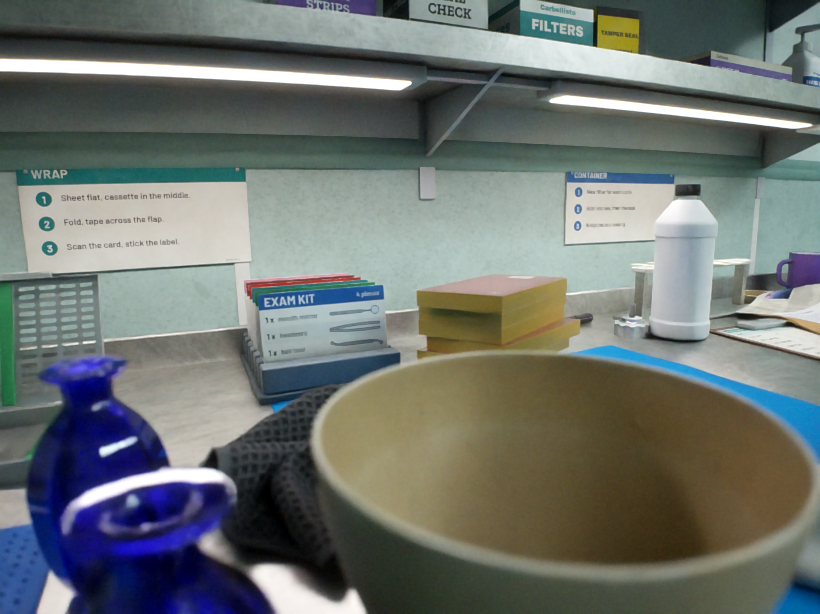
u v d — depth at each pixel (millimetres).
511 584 121
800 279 1127
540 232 1003
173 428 498
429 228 910
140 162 713
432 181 892
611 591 116
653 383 256
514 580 121
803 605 251
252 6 506
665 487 247
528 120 954
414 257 908
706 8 1085
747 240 1254
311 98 797
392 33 565
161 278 754
